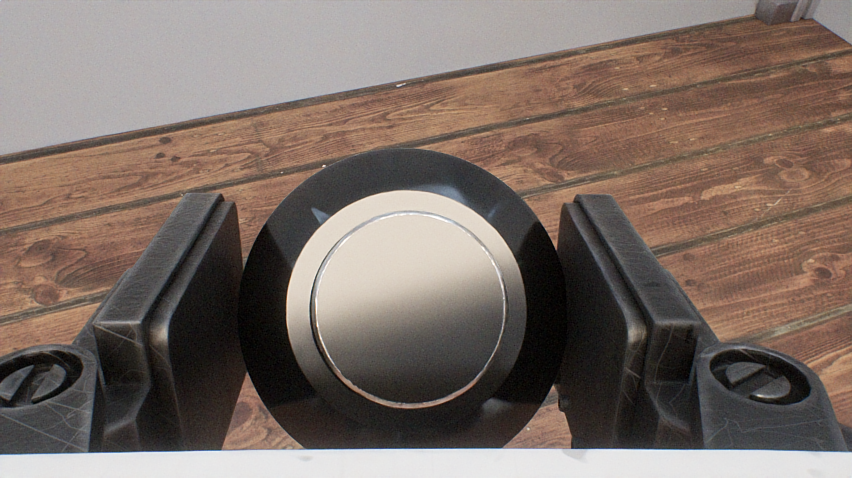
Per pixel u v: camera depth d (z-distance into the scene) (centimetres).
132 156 62.0
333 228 10.2
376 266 9.3
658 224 57.4
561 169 62.0
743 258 55.0
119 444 7.4
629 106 68.7
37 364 7.6
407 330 9.2
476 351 9.3
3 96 58.4
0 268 52.8
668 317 7.8
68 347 7.6
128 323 7.6
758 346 7.7
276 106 67.6
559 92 70.2
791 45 77.2
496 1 68.6
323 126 65.6
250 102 66.7
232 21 60.7
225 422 10.5
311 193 10.7
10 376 7.2
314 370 10.0
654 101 69.4
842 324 50.7
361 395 10.1
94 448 6.5
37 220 56.3
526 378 10.4
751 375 7.4
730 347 7.7
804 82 72.2
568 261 10.8
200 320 9.1
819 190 60.7
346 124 65.9
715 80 72.2
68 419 6.6
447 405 10.1
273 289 10.3
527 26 71.9
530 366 10.4
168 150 62.7
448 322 9.3
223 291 10.3
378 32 66.4
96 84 60.4
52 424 6.5
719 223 57.7
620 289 8.6
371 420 10.0
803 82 72.2
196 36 60.5
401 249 9.4
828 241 56.5
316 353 10.0
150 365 7.9
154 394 8.0
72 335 48.7
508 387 10.2
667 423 7.5
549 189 60.1
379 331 9.2
